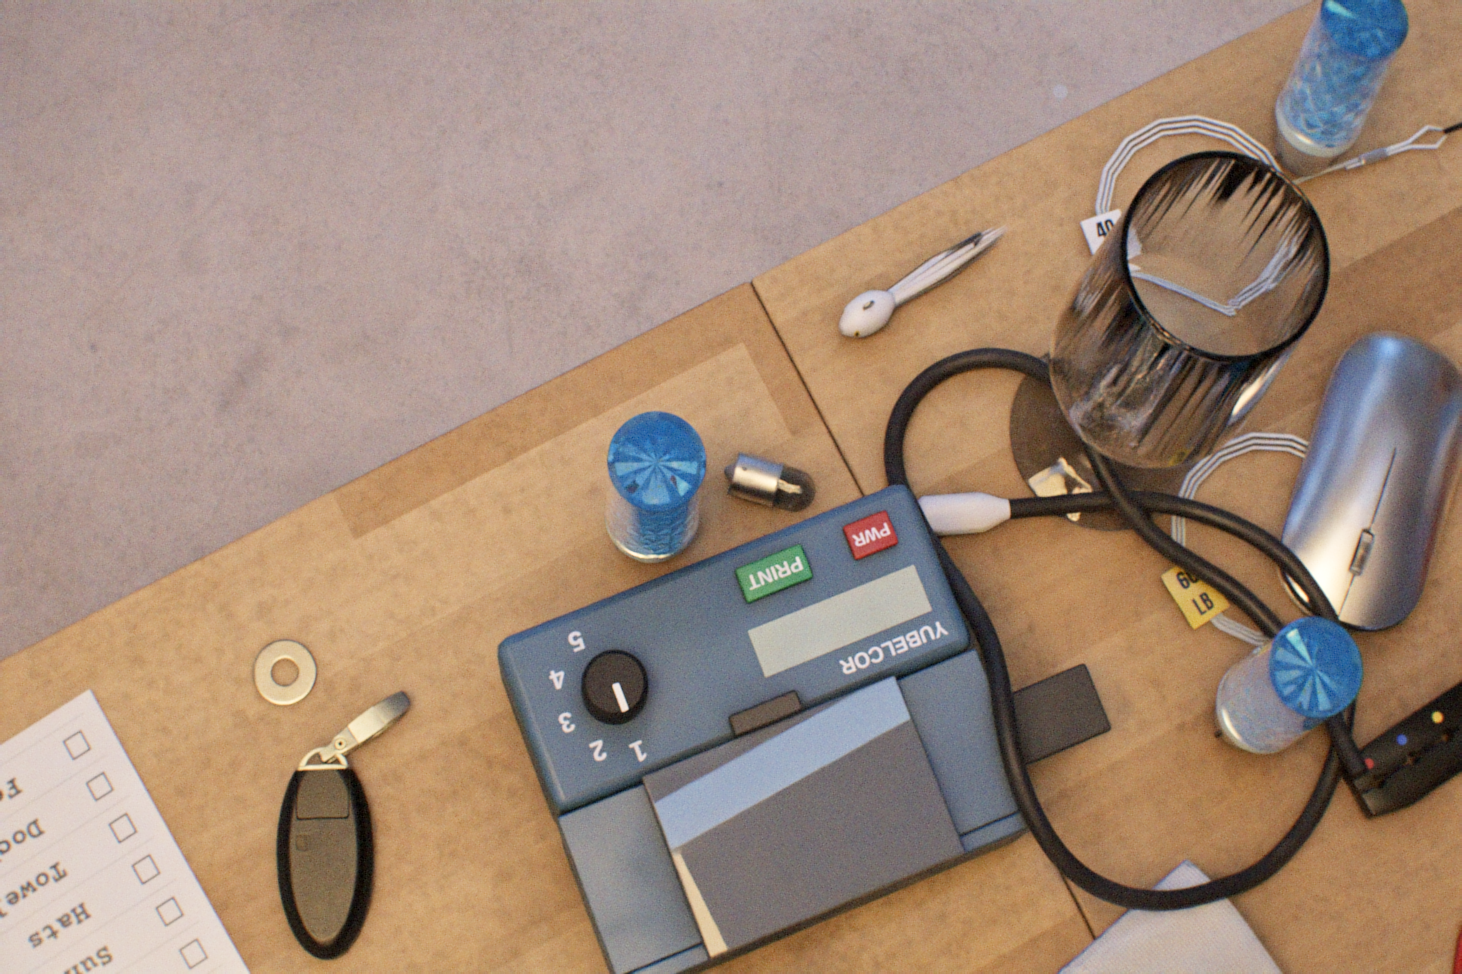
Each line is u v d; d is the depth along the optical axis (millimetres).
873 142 1899
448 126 1885
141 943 846
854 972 857
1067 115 1913
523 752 870
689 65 1907
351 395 1830
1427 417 895
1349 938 868
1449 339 924
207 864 854
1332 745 878
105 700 866
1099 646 889
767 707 819
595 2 1916
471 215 1869
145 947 845
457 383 1837
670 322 910
